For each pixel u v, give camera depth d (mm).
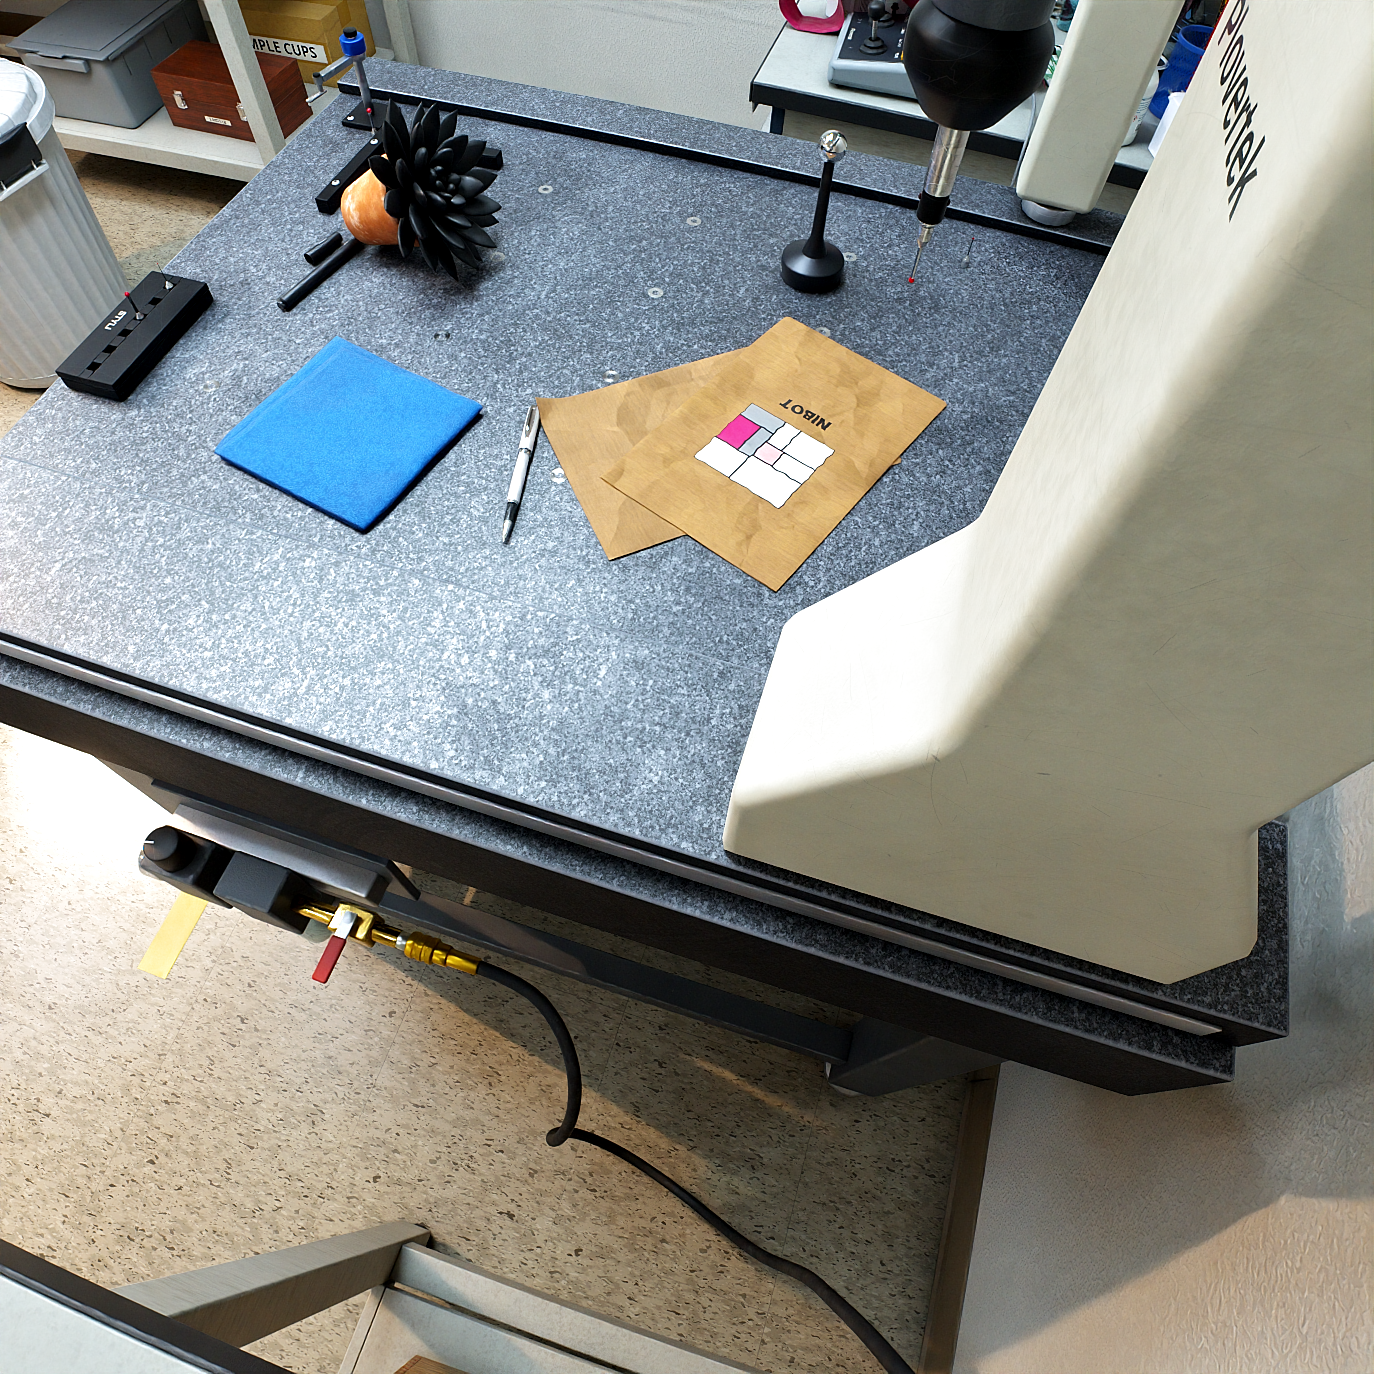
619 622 621
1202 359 161
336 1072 1211
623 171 890
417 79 946
